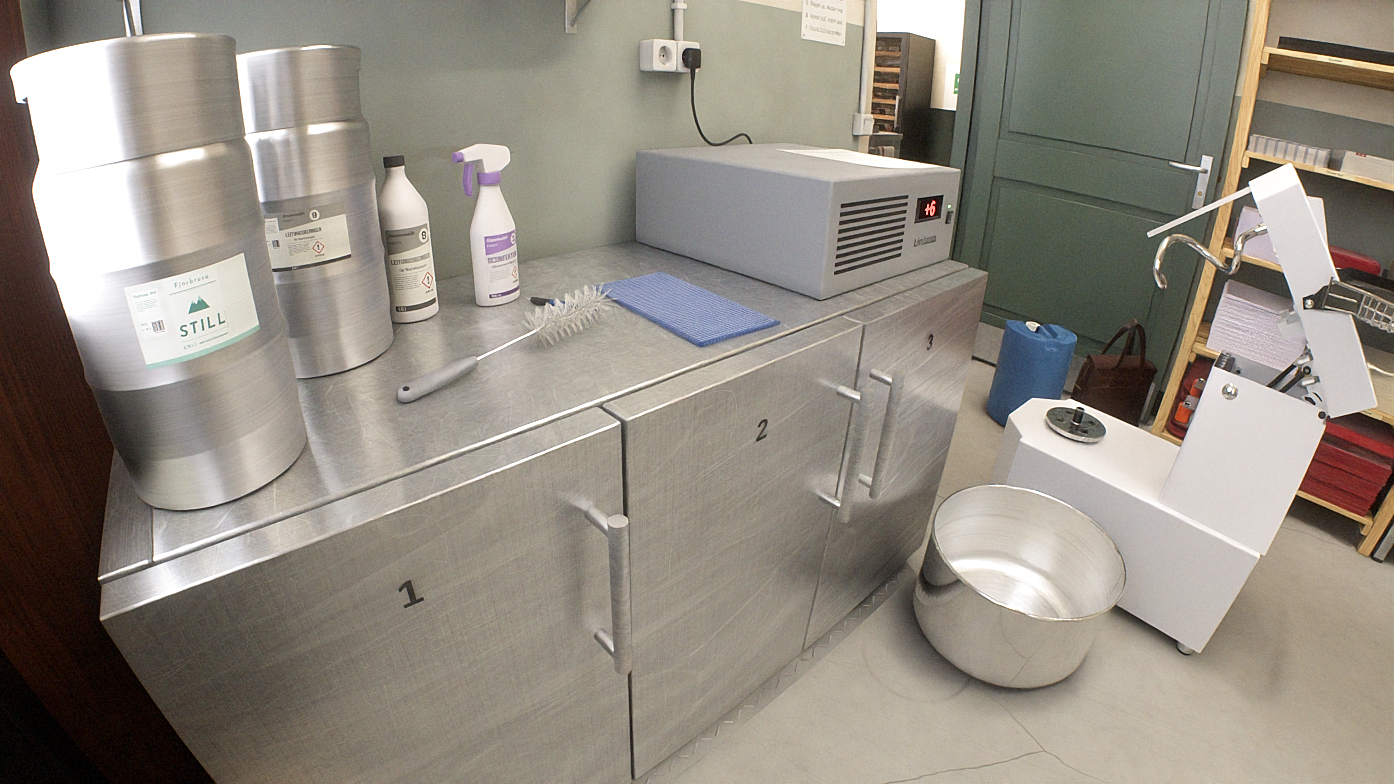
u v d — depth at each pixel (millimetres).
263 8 761
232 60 428
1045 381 2016
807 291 1010
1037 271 2385
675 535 779
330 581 484
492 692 660
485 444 607
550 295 1014
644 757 956
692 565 829
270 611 453
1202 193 1757
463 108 1031
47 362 600
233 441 479
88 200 352
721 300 976
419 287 888
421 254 875
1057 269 2311
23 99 344
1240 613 1222
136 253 382
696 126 1385
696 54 1230
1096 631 1056
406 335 859
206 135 405
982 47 2325
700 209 1156
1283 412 963
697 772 1032
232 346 463
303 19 805
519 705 699
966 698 1139
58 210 350
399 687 569
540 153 1162
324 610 488
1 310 545
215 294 439
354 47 647
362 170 699
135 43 334
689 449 736
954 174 1177
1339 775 771
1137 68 1816
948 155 5603
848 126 1752
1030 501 1392
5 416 576
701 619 899
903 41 4990
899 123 5297
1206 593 1085
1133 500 1220
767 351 815
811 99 1607
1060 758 974
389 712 570
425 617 564
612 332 866
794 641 1176
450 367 710
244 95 574
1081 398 2079
